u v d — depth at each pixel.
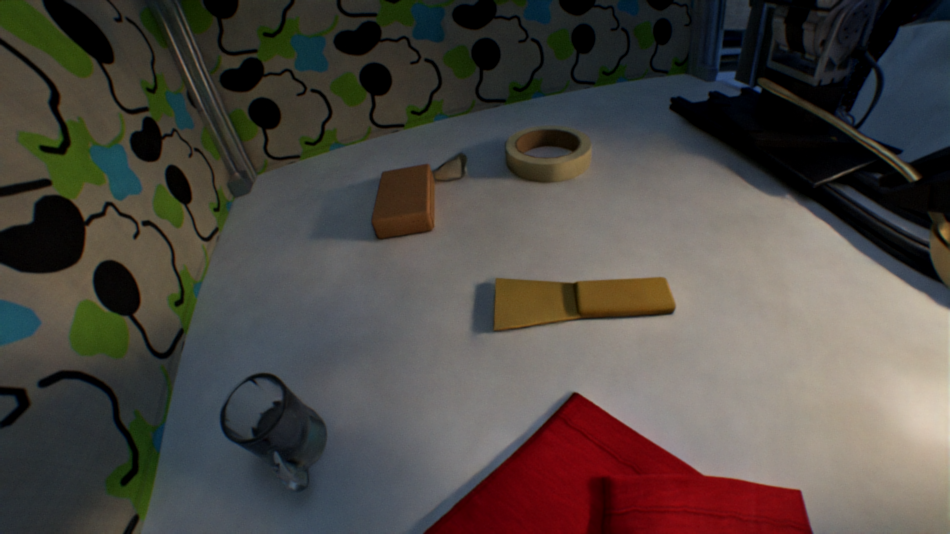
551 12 0.517
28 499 0.138
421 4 0.461
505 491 0.185
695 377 0.221
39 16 0.205
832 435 0.170
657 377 0.227
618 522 0.161
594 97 0.584
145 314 0.255
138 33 0.300
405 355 0.266
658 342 0.245
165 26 0.342
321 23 0.437
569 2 0.513
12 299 0.151
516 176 0.426
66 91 0.209
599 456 0.193
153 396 0.234
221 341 0.296
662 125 0.486
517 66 0.561
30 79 0.188
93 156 0.224
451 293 0.305
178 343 0.289
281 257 0.373
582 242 0.330
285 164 0.546
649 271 0.294
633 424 0.207
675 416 0.205
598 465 0.189
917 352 0.193
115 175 0.248
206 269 0.376
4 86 0.175
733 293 0.264
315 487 0.200
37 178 0.177
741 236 0.308
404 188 0.388
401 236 0.370
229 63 0.425
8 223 0.158
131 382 0.215
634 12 0.547
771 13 1.226
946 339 0.197
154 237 0.292
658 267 0.296
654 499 0.165
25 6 0.200
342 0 0.426
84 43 0.232
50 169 0.186
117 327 0.218
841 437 0.168
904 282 0.236
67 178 0.197
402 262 0.341
